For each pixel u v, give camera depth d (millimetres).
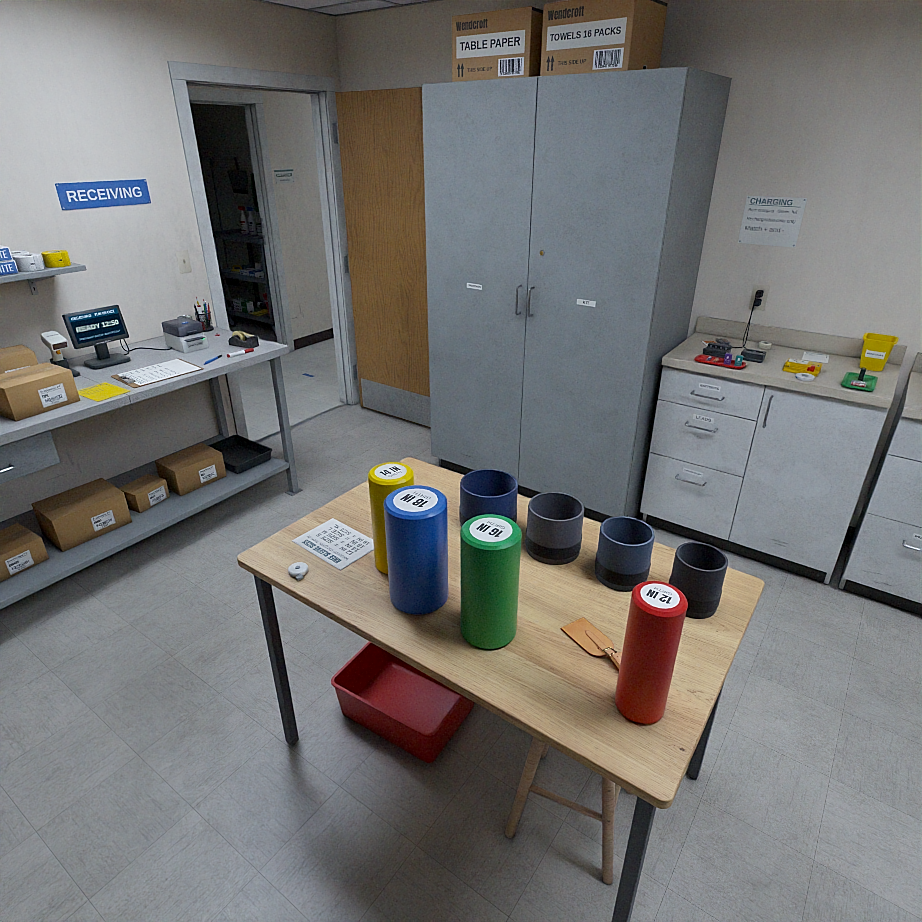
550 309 2819
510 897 1607
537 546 1626
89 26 2633
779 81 2494
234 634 2466
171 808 1823
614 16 2331
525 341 2963
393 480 1474
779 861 1686
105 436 3160
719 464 2749
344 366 4492
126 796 1857
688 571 1405
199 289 3364
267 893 1617
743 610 1474
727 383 2596
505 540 1252
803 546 2665
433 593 1441
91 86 2698
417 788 1878
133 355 2951
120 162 2874
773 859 1690
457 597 1518
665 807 1058
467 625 1354
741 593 1529
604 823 1575
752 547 2804
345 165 3790
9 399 2218
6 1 2391
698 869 1668
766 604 2619
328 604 1496
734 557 2915
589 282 2660
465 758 1969
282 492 3462
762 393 2528
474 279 3001
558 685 1272
